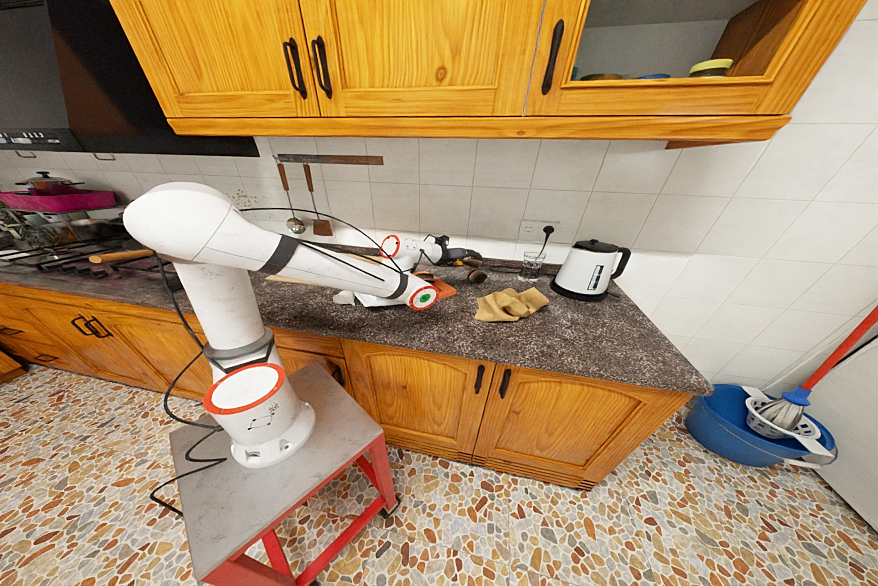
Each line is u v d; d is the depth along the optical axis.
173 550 0.777
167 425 1.136
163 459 1.008
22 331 1.127
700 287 0.977
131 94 0.677
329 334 0.652
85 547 0.778
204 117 0.673
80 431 1.102
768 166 0.742
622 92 0.479
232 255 0.316
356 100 0.575
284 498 0.440
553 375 0.598
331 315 0.706
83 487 0.917
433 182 0.961
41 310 0.986
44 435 1.082
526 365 0.569
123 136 0.664
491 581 0.735
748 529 0.856
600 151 0.803
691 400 1.307
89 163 1.245
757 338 1.045
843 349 0.865
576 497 0.927
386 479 0.694
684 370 0.546
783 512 0.902
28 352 1.273
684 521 0.872
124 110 0.664
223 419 0.410
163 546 0.784
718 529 0.854
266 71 0.583
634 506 0.907
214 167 1.116
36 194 1.226
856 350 0.973
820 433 0.946
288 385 0.485
